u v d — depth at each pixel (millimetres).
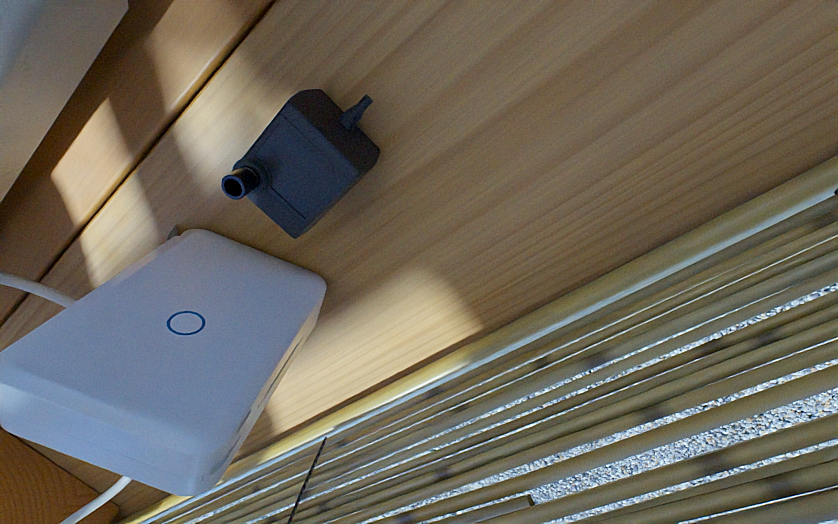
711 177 170
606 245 191
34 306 271
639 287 182
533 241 195
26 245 247
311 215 167
